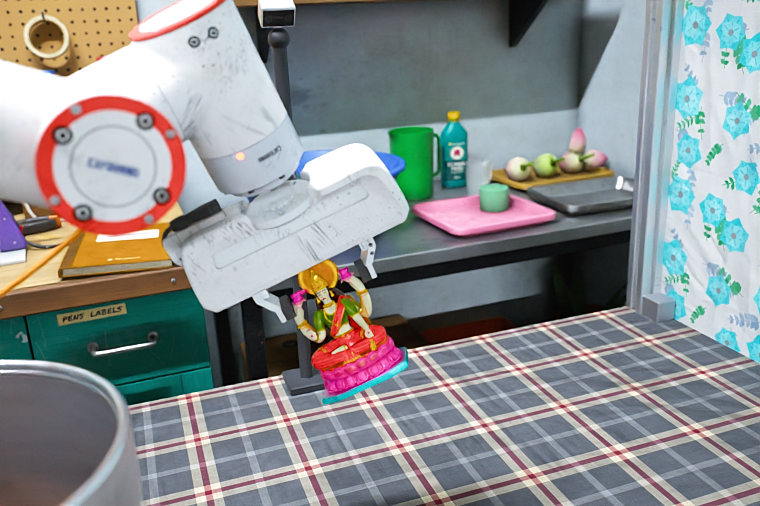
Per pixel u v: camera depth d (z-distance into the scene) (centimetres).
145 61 50.5
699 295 115.4
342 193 61.5
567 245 165.9
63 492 54.1
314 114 195.0
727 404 95.4
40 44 165.0
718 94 105.9
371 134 202.6
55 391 51.1
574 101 223.9
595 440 88.7
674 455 85.2
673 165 116.7
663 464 83.6
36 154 38.1
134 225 41.3
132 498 41.5
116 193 40.4
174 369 131.9
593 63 214.8
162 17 53.2
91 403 49.7
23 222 145.5
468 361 110.1
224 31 51.3
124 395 129.8
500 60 210.8
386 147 205.3
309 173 61.8
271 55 186.6
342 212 62.1
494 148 218.1
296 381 103.7
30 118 38.3
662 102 113.3
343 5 189.9
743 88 101.5
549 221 167.5
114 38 170.2
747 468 82.2
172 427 95.6
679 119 114.0
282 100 92.2
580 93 222.8
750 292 105.5
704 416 92.9
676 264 119.4
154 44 50.4
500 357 110.9
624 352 110.8
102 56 170.3
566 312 210.2
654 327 118.8
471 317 232.1
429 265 154.0
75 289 116.9
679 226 117.4
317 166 62.4
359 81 197.1
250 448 90.2
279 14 88.5
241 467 86.4
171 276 122.0
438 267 154.9
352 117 199.2
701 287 114.7
